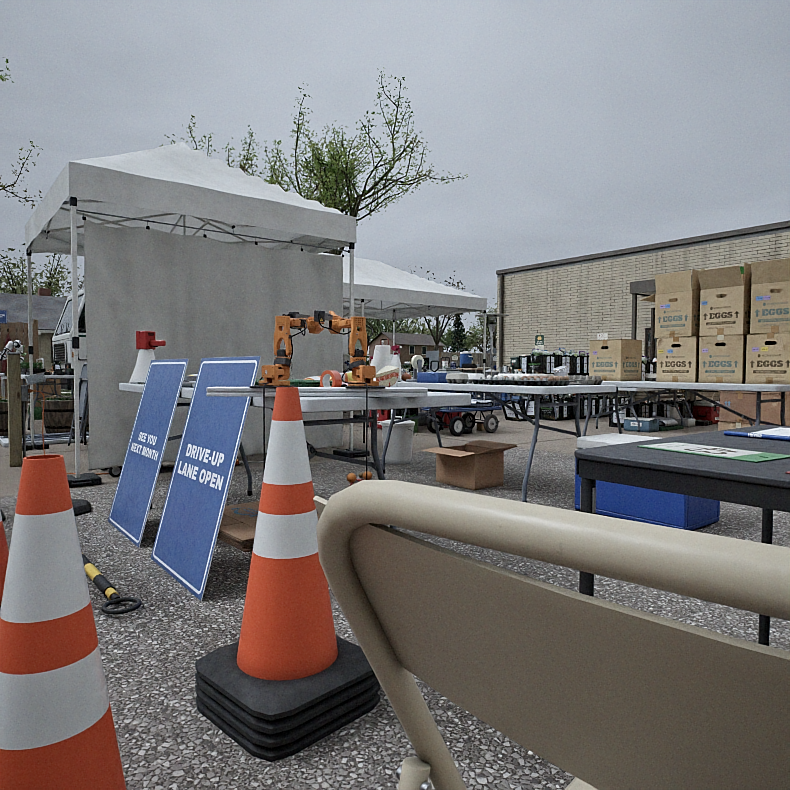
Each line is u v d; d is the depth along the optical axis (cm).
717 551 18.6
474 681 31.7
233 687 135.2
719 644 18.8
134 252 448.2
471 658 30.4
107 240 441.5
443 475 436.5
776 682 18.1
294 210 523.7
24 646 84.6
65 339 1163.5
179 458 263.1
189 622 194.9
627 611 20.8
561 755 29.5
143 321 453.9
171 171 493.3
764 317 438.4
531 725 29.9
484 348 1201.2
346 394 204.4
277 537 139.9
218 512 219.5
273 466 142.2
